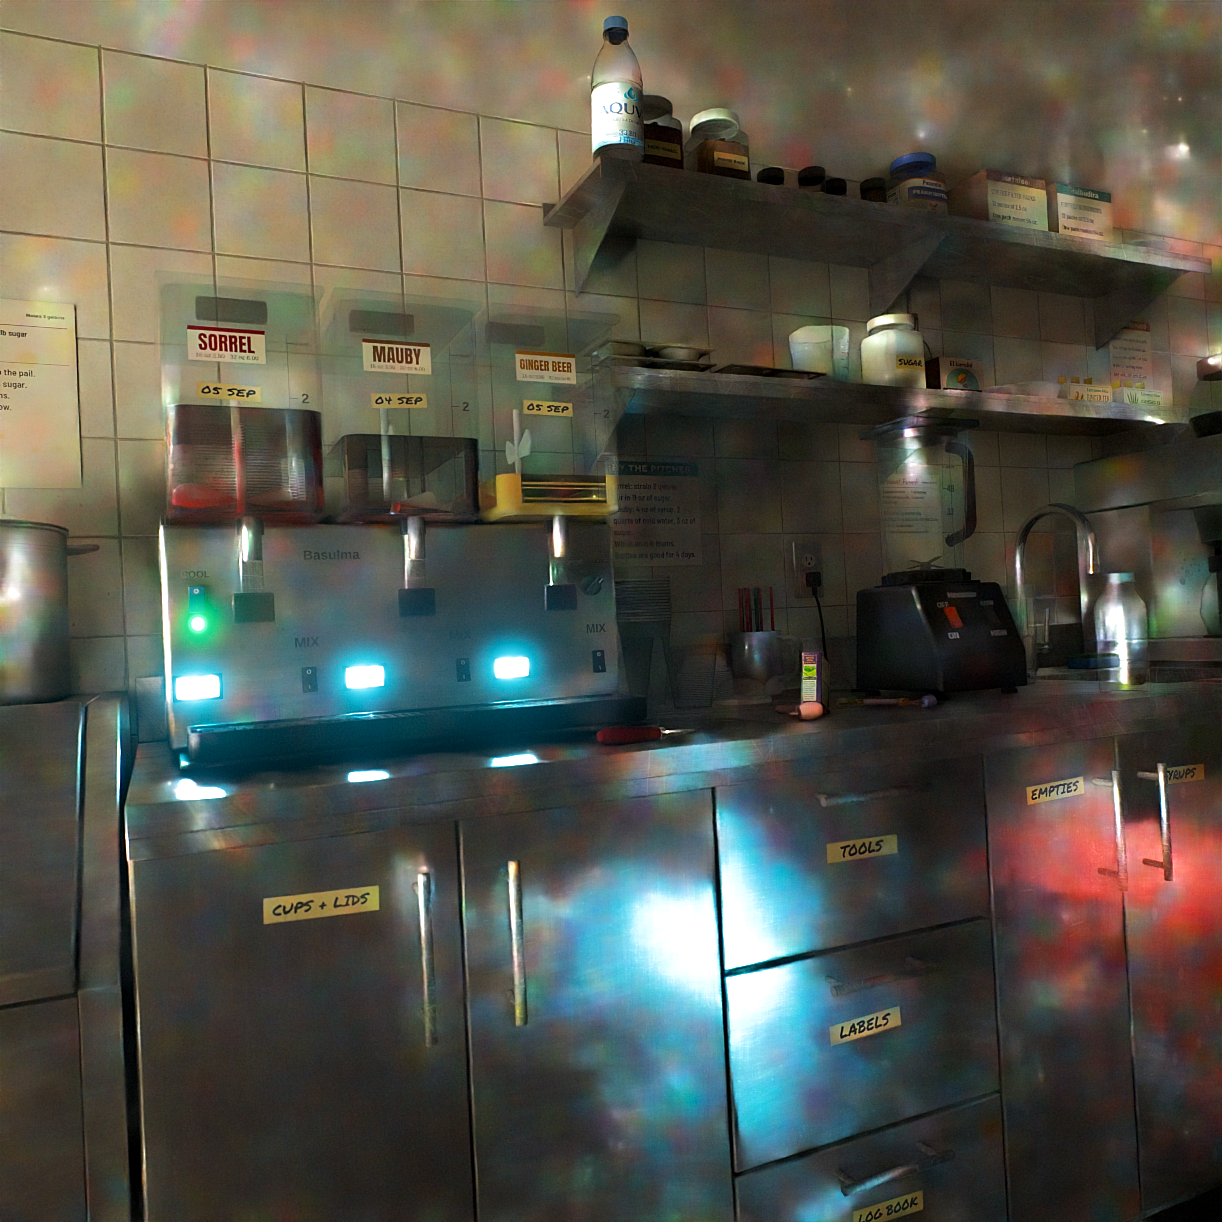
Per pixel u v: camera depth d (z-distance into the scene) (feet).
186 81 5.213
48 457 4.880
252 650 4.040
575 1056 3.555
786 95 6.812
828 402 6.202
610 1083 3.607
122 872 3.410
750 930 3.876
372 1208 3.243
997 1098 4.368
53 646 4.067
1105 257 6.838
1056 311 7.818
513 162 5.961
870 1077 4.088
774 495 6.652
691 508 6.376
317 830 3.135
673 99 6.438
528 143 6.006
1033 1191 4.436
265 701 4.054
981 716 4.302
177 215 5.171
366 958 3.264
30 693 3.934
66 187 4.962
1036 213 6.917
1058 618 7.706
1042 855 4.532
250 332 3.861
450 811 3.315
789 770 3.880
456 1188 3.360
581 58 6.174
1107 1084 4.651
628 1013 3.647
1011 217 6.816
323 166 5.492
